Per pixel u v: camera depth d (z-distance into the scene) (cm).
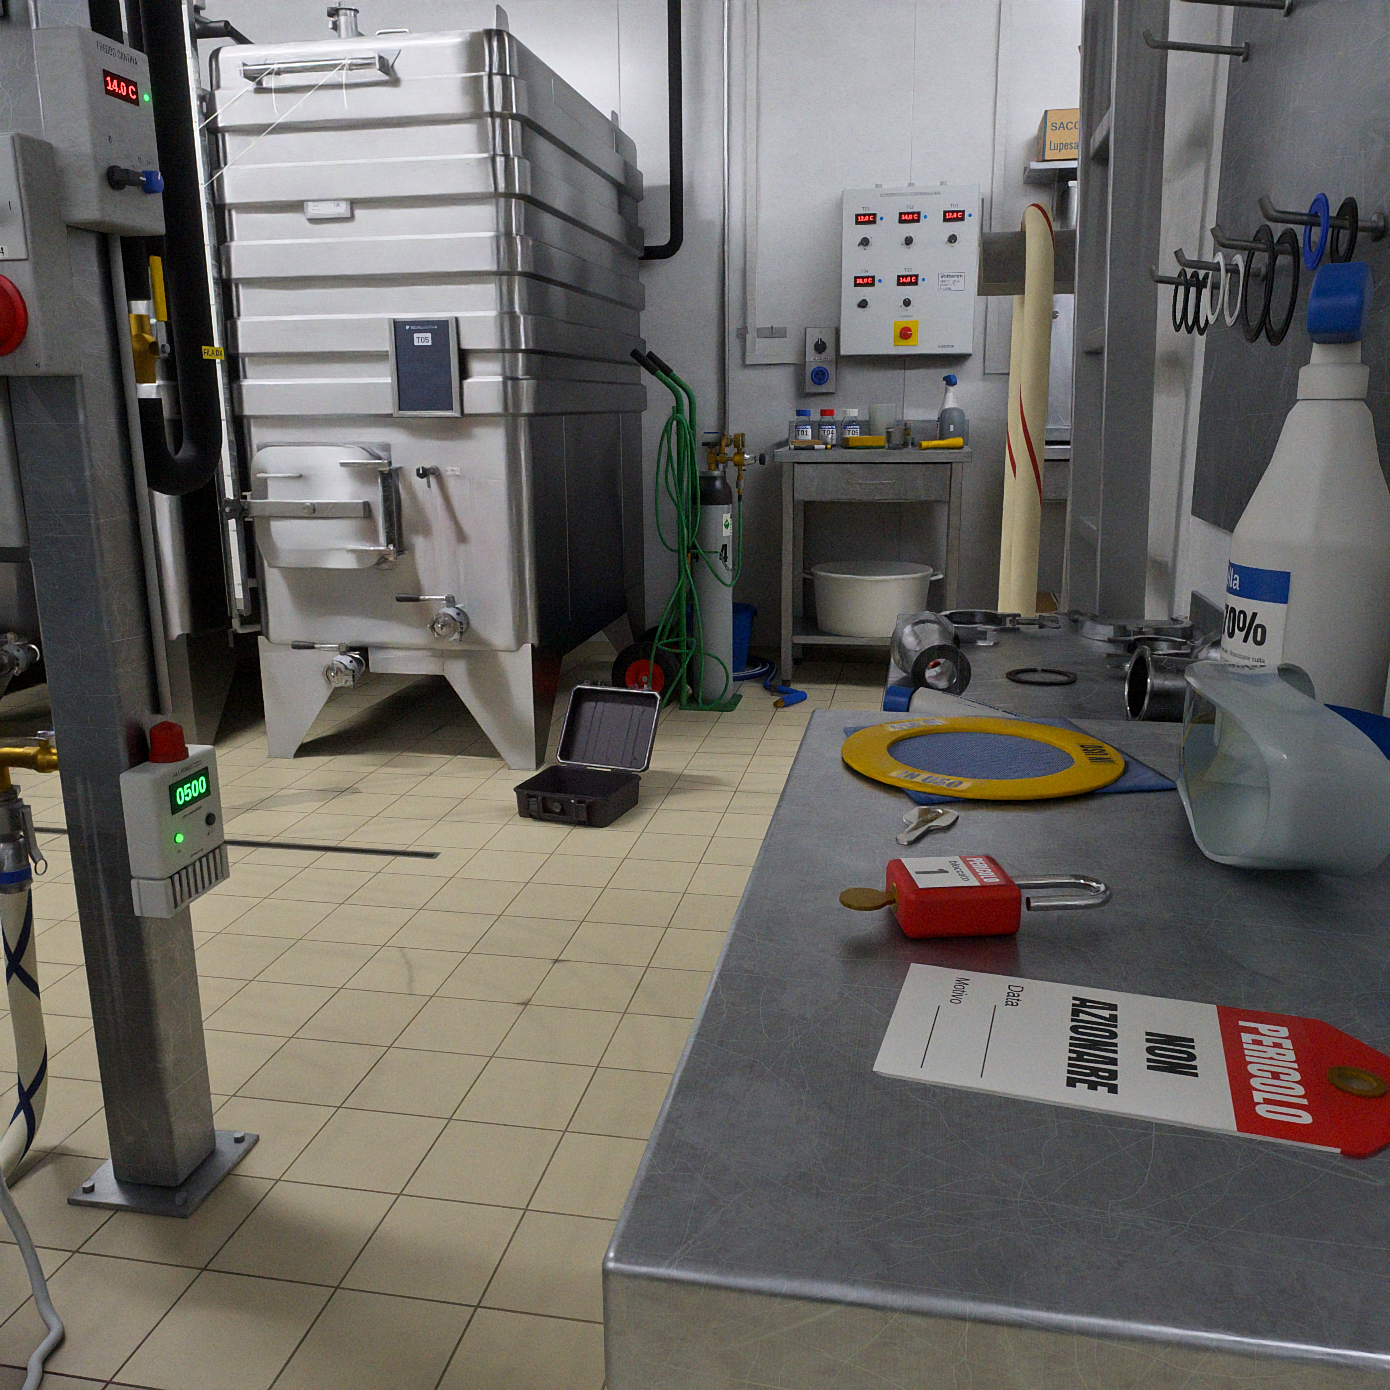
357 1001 217.1
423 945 239.4
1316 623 62.7
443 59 311.1
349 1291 146.0
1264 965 43.1
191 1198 161.8
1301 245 98.1
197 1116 167.5
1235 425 117.3
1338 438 62.2
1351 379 62.1
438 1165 170.0
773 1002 40.7
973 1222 29.7
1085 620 128.9
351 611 351.0
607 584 420.6
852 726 75.3
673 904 258.0
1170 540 154.5
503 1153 172.6
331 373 335.8
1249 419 112.2
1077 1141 33.0
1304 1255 28.5
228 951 237.4
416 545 342.6
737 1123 33.9
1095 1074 36.0
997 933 45.4
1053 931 46.0
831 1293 27.6
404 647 351.4
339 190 321.6
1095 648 123.2
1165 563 157.2
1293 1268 28.1
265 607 356.2
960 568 483.8
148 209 141.0
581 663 498.7
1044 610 435.7
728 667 424.1
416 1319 141.4
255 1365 134.8
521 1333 139.2
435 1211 160.3
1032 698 102.7
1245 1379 26.1
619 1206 161.0
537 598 345.5
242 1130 178.6
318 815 315.9
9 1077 193.3
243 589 351.2
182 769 153.0
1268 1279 27.7
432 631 334.3
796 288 471.2
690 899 260.5
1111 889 49.9
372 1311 142.7
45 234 131.7
